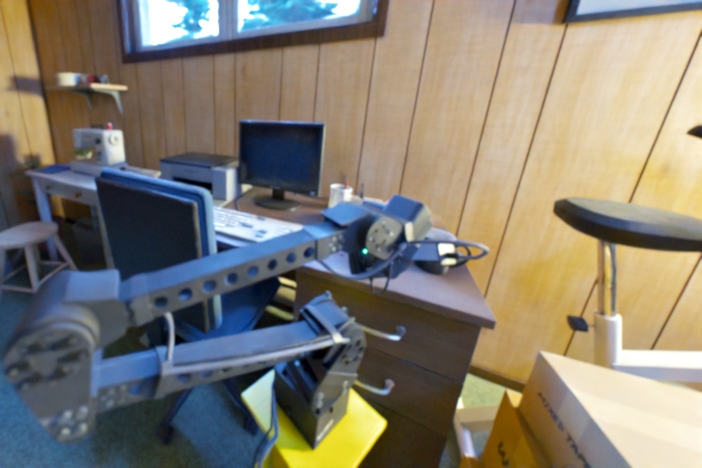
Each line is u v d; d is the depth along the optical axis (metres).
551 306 0.988
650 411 0.431
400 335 0.614
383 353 0.669
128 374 0.284
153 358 0.307
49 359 0.215
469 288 0.614
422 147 1.072
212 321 0.718
